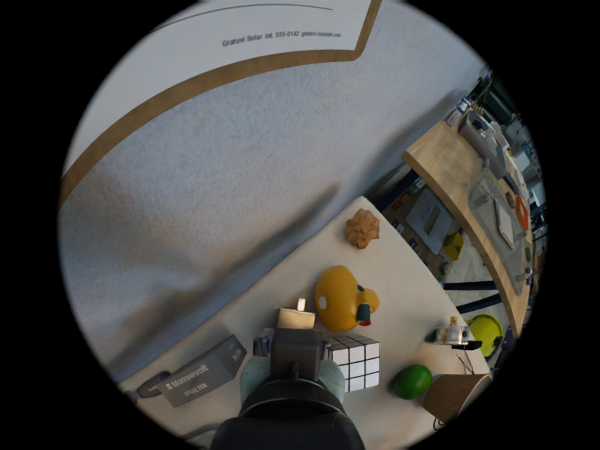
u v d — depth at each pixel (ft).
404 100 0.660
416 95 0.704
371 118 0.601
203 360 0.388
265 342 0.456
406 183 1.522
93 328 0.244
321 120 0.414
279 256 1.616
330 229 0.910
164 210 0.279
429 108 1.179
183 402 0.310
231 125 0.254
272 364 0.222
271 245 1.079
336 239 0.895
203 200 0.347
